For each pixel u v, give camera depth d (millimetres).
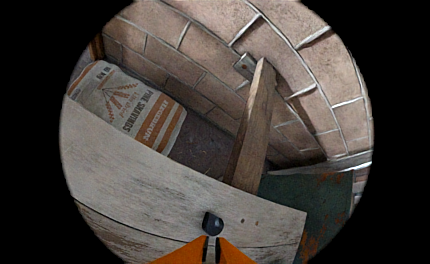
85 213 99
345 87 432
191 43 553
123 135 149
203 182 195
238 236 203
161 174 166
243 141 315
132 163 149
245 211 224
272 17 347
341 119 587
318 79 478
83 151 116
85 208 101
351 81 392
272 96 440
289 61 474
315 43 357
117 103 592
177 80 809
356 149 712
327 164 930
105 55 752
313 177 514
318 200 382
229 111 935
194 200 181
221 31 463
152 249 131
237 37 460
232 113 943
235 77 661
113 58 760
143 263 116
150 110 686
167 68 747
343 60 345
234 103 844
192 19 439
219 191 206
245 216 221
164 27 499
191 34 509
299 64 464
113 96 584
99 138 131
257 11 341
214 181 205
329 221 296
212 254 171
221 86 751
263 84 427
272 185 634
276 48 449
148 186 153
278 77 565
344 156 849
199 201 184
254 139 336
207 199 192
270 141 1096
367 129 526
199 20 440
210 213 177
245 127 339
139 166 153
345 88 436
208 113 1035
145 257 121
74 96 456
